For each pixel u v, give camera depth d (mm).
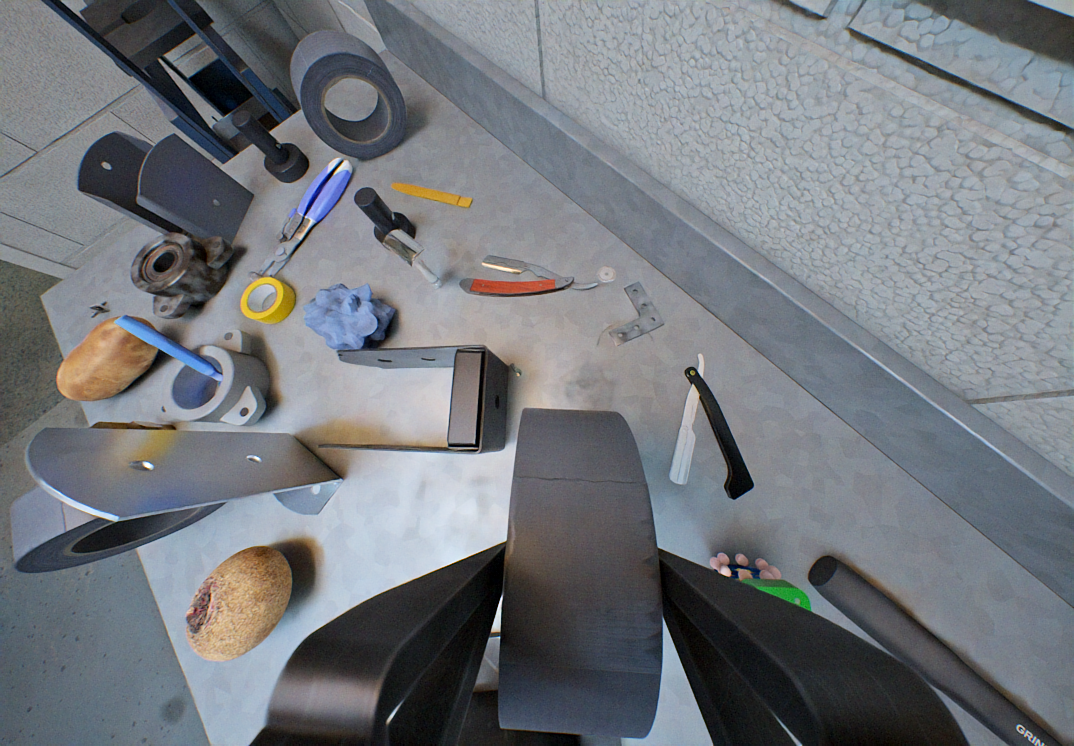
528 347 370
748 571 278
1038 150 137
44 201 994
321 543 338
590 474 114
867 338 247
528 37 307
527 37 308
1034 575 269
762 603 71
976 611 265
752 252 276
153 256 417
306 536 342
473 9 338
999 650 258
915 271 198
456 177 449
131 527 318
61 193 1005
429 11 400
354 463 357
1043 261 155
